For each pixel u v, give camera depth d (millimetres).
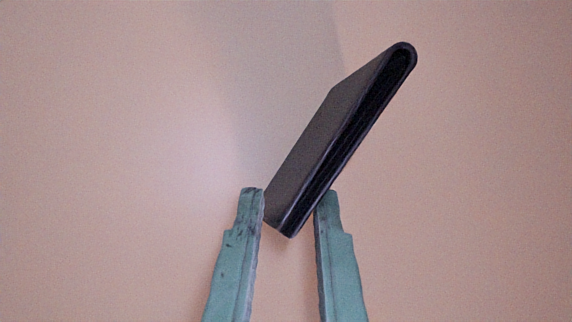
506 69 298
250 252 147
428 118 282
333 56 269
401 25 281
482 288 285
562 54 310
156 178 240
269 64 259
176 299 240
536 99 303
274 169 256
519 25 303
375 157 272
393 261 271
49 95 230
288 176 206
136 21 242
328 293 130
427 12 286
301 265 257
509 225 293
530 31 305
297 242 257
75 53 234
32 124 227
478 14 295
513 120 298
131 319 234
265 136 256
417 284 275
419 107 281
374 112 180
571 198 306
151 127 241
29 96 227
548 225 300
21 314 221
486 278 287
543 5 308
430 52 285
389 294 270
